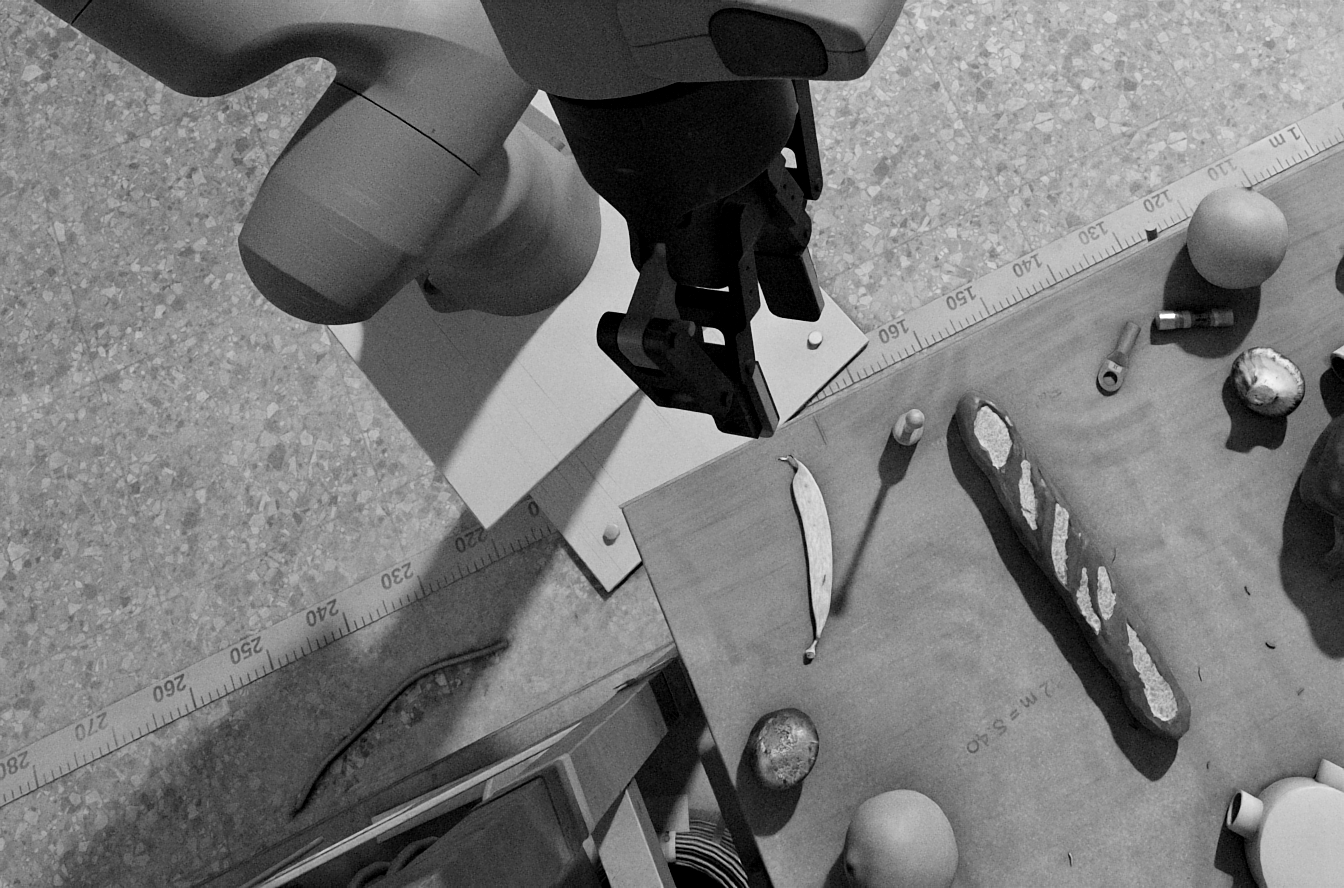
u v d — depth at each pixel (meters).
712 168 0.424
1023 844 0.898
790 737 0.893
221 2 0.780
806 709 0.929
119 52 0.793
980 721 0.923
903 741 0.921
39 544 1.787
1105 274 1.021
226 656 1.732
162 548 1.780
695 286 0.470
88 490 1.808
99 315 1.885
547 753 0.746
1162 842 0.896
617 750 0.781
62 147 1.968
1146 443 0.979
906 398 0.995
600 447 1.791
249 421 1.831
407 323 1.171
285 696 1.717
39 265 1.911
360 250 0.817
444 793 0.964
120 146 1.966
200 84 0.798
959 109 1.944
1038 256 1.868
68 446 1.828
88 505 1.801
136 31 0.774
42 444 1.830
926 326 1.842
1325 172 1.041
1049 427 0.985
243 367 1.855
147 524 1.791
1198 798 0.904
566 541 1.767
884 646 0.941
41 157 1.964
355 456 1.811
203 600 1.757
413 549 1.770
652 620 1.732
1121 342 0.994
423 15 0.838
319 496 1.796
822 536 0.960
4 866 1.663
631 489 1.772
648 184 0.425
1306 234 1.026
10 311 1.891
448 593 1.751
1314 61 1.951
